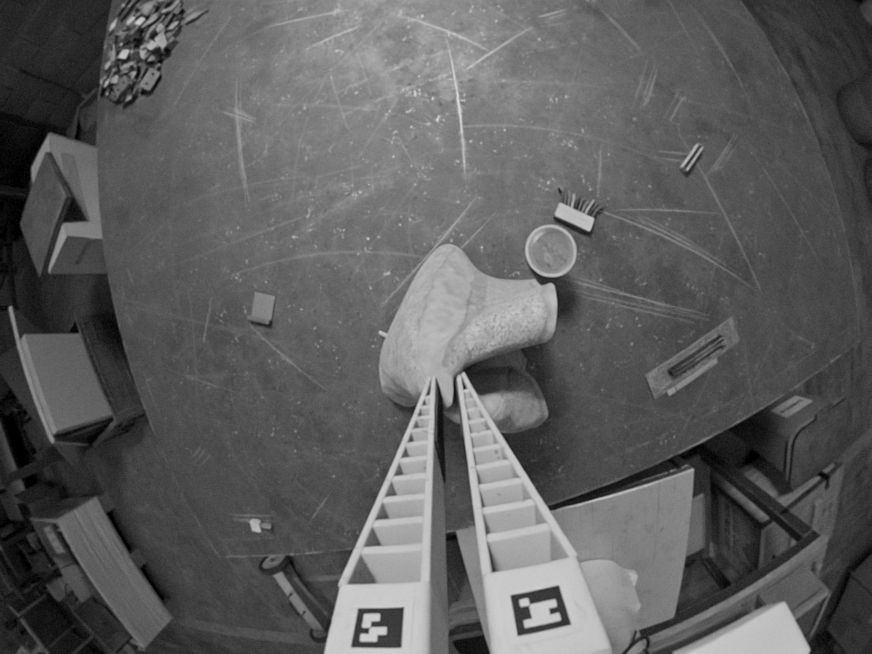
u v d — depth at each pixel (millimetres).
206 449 464
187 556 1611
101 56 1122
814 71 926
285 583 1396
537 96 367
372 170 396
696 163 353
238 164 411
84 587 1273
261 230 417
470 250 395
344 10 373
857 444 1117
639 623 487
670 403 389
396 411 424
